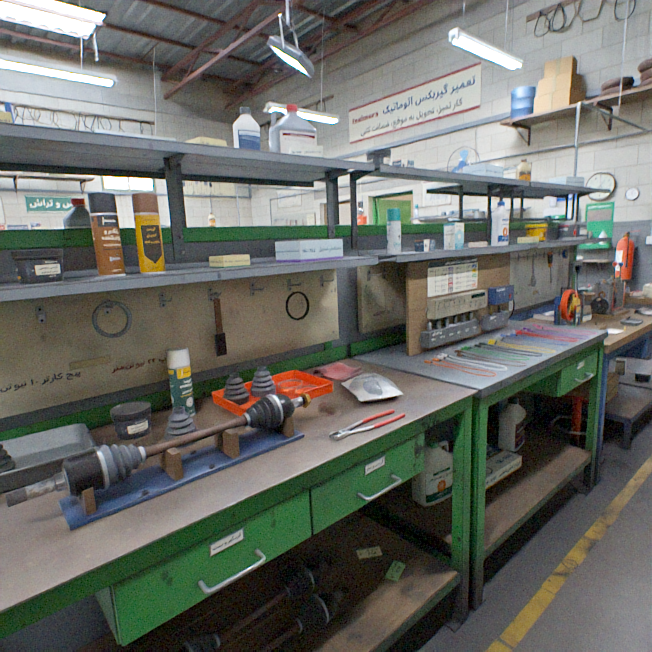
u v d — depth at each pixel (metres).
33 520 0.856
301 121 1.782
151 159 1.360
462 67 5.701
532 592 1.730
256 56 7.827
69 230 1.200
